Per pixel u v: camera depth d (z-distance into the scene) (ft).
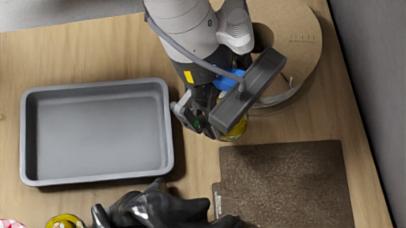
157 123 3.838
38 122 3.834
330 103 3.913
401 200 3.538
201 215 3.438
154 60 4.016
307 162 3.762
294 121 3.866
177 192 3.692
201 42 3.027
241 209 3.652
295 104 3.909
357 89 3.971
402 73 3.263
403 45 3.199
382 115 3.624
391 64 3.385
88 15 4.733
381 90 3.581
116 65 4.000
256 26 3.903
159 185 3.488
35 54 4.025
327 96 3.931
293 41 3.821
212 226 3.360
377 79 3.615
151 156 3.758
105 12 4.744
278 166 3.751
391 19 3.296
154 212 3.302
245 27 3.040
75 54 4.027
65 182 3.603
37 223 3.617
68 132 3.811
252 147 3.795
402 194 3.510
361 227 3.623
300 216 3.639
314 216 3.640
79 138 3.797
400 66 3.274
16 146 3.791
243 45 3.006
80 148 3.774
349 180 3.728
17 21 4.709
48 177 3.704
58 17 4.725
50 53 4.028
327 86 3.957
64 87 3.826
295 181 3.717
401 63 3.256
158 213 3.307
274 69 3.186
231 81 3.181
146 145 3.784
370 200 3.684
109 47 4.048
